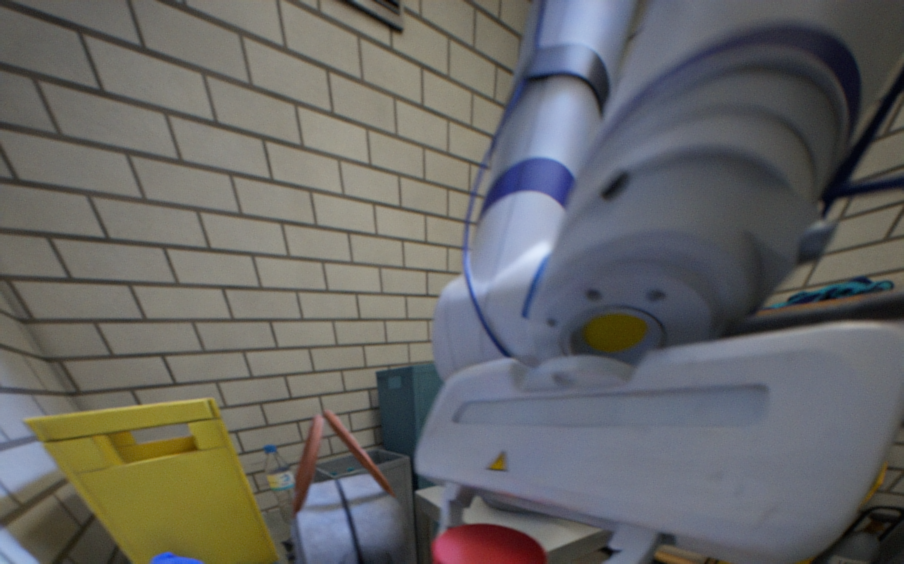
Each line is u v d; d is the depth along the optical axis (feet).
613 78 0.809
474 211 4.044
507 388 0.539
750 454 0.304
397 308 4.010
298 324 3.449
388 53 2.920
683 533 0.338
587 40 0.746
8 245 2.210
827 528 0.263
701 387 0.344
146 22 2.146
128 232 2.493
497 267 0.837
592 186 0.392
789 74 0.292
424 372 3.460
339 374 3.947
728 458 0.316
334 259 3.381
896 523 3.097
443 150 3.533
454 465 0.617
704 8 0.317
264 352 3.379
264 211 2.897
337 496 1.155
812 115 0.299
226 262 2.898
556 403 0.481
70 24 1.997
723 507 0.312
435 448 0.671
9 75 1.956
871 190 0.358
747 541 0.297
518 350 0.865
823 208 0.417
